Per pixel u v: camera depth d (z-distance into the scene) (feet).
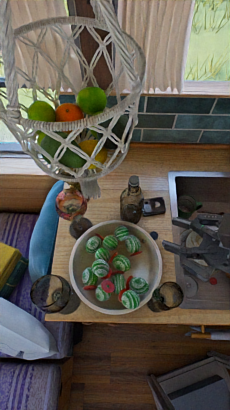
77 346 4.653
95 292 2.138
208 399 3.644
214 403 3.623
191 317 2.188
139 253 2.344
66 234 2.534
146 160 2.965
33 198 3.936
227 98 2.401
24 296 3.637
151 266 2.336
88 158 1.303
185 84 2.411
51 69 2.123
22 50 1.905
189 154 3.010
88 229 2.391
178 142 3.089
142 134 2.897
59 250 2.457
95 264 2.112
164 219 2.616
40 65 2.031
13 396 3.067
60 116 1.631
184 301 2.242
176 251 1.501
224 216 1.242
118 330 4.779
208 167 2.924
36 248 2.780
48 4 1.593
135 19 1.722
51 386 3.154
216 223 1.549
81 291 2.180
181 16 1.666
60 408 3.477
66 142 1.130
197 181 2.956
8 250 3.327
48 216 2.916
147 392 4.341
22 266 3.602
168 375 4.078
